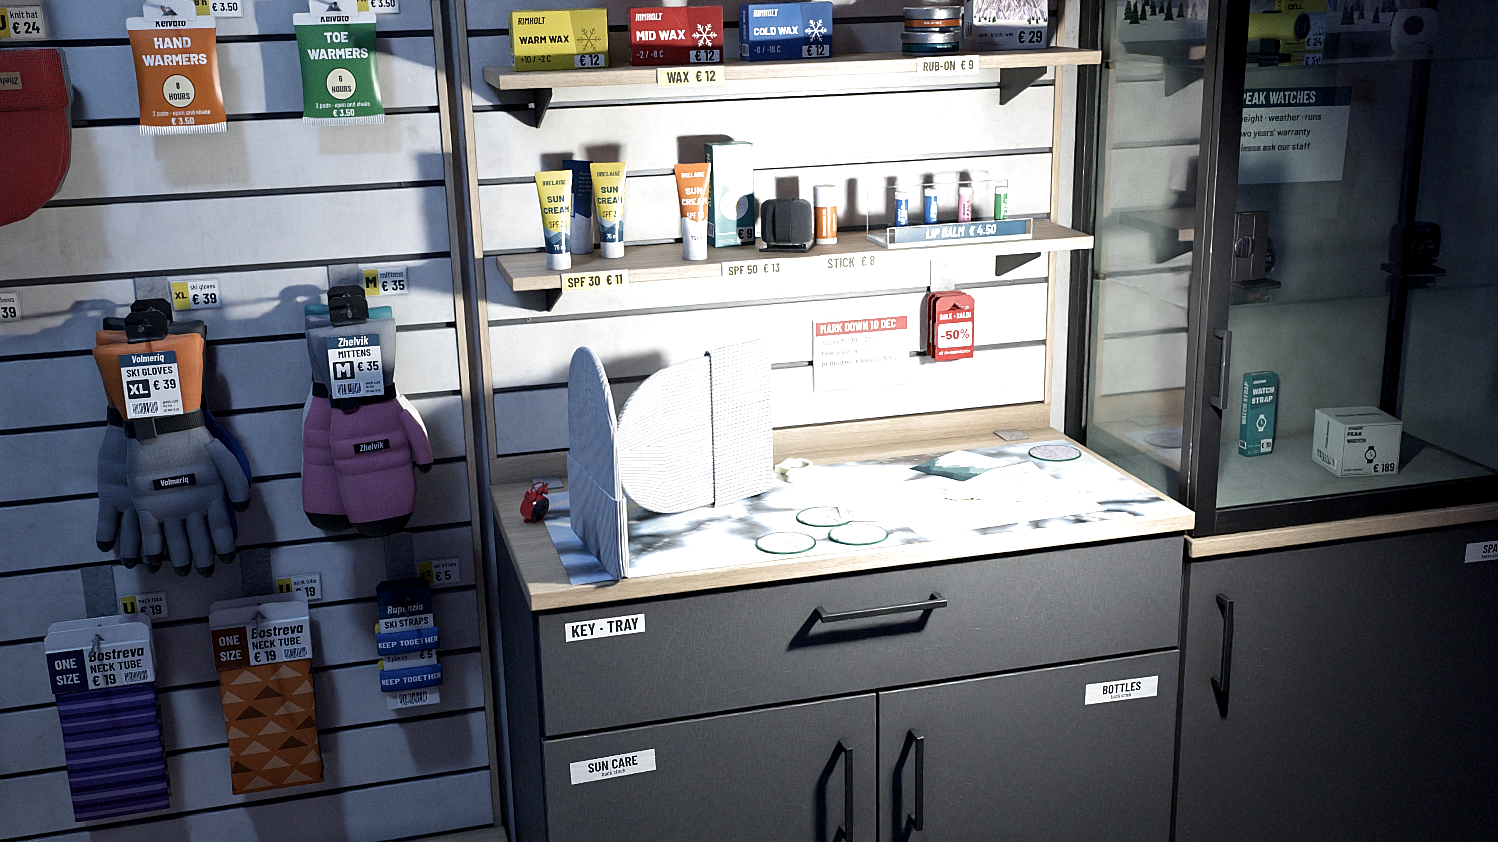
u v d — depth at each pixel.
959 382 2.496
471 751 2.445
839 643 2.075
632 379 2.363
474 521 2.343
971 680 2.144
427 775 2.448
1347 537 2.283
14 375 2.122
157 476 2.044
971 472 2.334
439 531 2.336
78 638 2.163
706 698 2.045
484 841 2.446
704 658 2.028
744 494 2.236
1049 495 2.225
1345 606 2.327
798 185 2.339
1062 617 2.156
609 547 1.954
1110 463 2.369
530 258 2.218
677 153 2.278
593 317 2.320
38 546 2.190
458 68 2.185
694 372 2.134
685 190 2.157
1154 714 2.240
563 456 2.355
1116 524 2.127
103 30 2.039
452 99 2.194
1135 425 2.590
